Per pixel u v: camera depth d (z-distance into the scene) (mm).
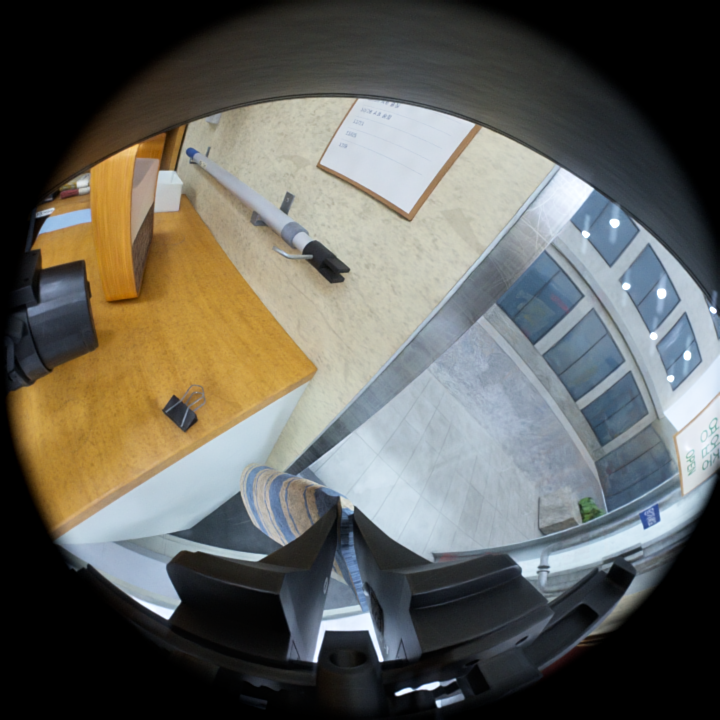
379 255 193
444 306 226
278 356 268
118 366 130
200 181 336
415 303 192
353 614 145
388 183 157
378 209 176
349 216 193
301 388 307
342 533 78
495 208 127
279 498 141
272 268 279
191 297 238
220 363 214
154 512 162
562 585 202
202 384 186
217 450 215
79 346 54
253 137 213
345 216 195
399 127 129
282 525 143
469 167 123
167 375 165
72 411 73
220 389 196
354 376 263
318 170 188
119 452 95
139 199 123
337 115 149
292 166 202
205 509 440
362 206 182
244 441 278
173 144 341
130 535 127
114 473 82
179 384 170
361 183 169
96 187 57
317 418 341
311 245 193
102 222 84
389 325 214
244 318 274
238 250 314
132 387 133
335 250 216
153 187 169
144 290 193
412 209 158
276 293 291
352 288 222
